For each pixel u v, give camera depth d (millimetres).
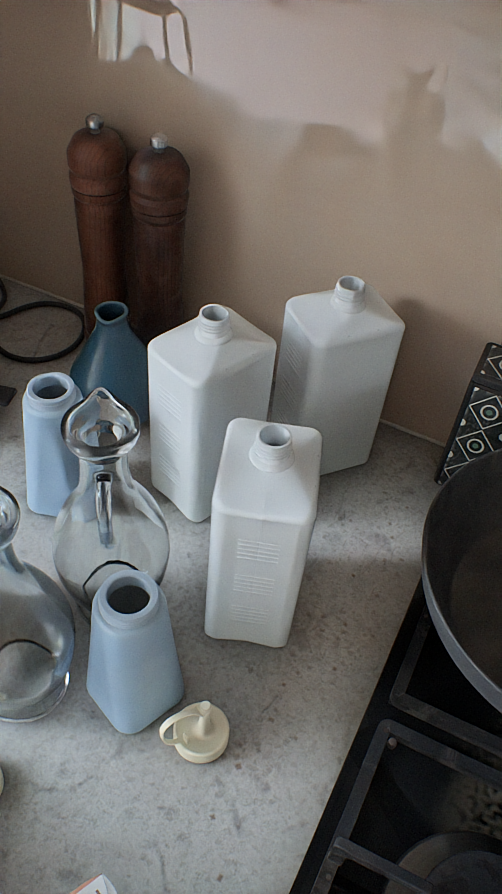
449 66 574
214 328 603
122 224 776
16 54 745
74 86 739
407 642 641
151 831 530
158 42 670
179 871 514
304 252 743
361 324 653
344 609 668
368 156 650
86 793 545
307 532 518
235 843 529
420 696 608
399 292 723
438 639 645
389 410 822
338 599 675
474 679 515
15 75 762
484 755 577
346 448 756
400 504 757
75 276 912
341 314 653
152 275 768
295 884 506
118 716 560
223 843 528
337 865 507
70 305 930
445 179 632
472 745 582
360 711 604
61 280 927
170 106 706
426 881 475
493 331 703
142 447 785
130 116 733
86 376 761
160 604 511
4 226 912
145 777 556
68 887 502
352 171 666
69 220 857
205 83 675
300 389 690
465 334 719
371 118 628
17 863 509
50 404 623
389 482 776
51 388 669
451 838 531
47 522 710
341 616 663
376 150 644
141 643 503
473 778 564
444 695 610
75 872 508
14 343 884
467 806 550
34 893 498
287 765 570
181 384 606
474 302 693
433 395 782
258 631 615
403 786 557
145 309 804
